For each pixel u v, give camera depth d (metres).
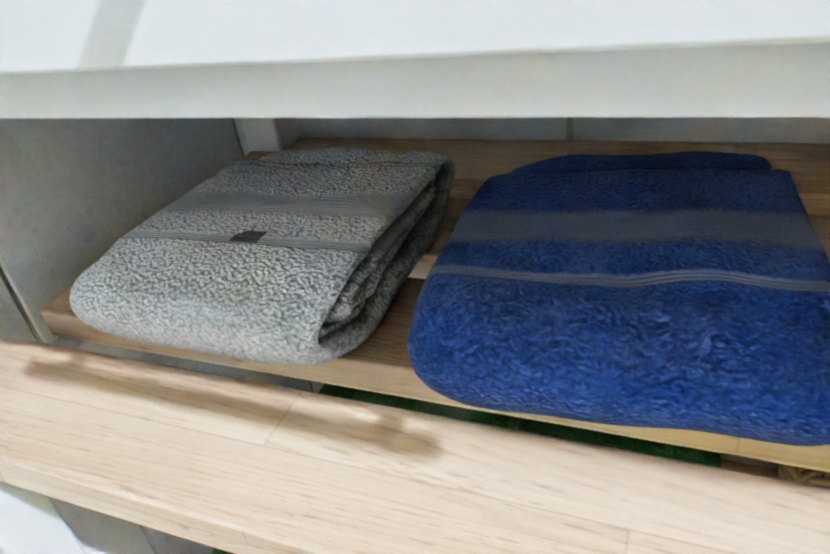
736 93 0.121
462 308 0.272
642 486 0.241
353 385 0.336
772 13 0.096
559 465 0.255
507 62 0.133
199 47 0.137
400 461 0.268
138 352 0.454
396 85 0.145
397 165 0.408
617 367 0.239
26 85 0.189
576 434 0.477
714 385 0.225
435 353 0.262
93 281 0.343
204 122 0.604
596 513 0.235
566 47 0.110
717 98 0.122
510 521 0.237
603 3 0.104
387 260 0.342
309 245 0.327
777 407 0.218
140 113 0.178
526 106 0.137
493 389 0.253
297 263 0.315
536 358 0.249
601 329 0.251
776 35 0.098
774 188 0.320
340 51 0.126
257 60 0.134
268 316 0.294
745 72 0.118
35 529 0.384
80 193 0.490
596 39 0.107
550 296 0.270
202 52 0.138
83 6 0.143
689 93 0.124
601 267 0.280
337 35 0.124
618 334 0.248
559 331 0.254
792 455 0.259
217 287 0.313
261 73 0.157
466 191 0.479
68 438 0.309
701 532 0.223
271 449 0.284
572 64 0.129
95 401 0.328
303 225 0.345
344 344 0.310
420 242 0.390
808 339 0.231
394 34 0.120
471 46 0.116
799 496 0.229
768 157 0.436
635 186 0.338
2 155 0.433
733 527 0.223
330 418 0.294
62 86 0.183
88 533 0.524
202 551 0.654
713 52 0.119
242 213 0.368
